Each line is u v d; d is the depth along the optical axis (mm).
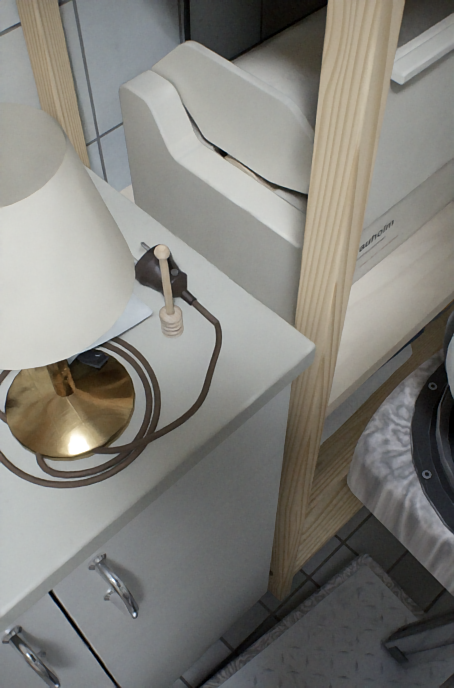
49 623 686
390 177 779
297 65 791
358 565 1299
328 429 1148
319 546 1395
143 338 684
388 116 692
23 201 400
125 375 651
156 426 631
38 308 444
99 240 458
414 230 964
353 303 956
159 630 976
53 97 838
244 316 697
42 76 826
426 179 854
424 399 413
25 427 620
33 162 502
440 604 1428
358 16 455
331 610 1256
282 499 1077
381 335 928
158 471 611
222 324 692
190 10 963
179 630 1053
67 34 848
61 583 649
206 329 689
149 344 681
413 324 937
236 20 1037
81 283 453
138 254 741
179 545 818
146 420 631
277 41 817
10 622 566
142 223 764
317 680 1193
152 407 644
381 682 1189
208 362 669
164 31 953
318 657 1213
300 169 783
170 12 940
